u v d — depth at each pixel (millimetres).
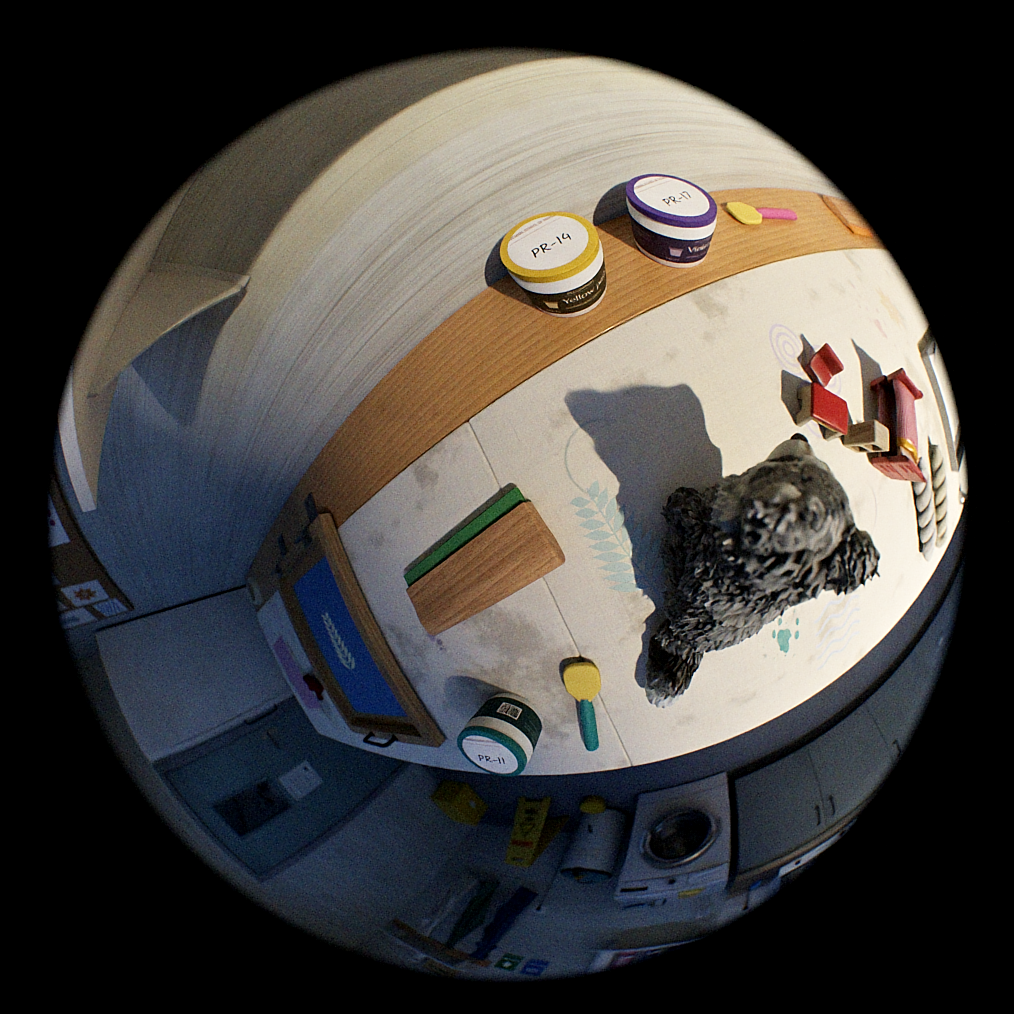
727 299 216
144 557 294
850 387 151
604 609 332
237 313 160
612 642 331
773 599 129
